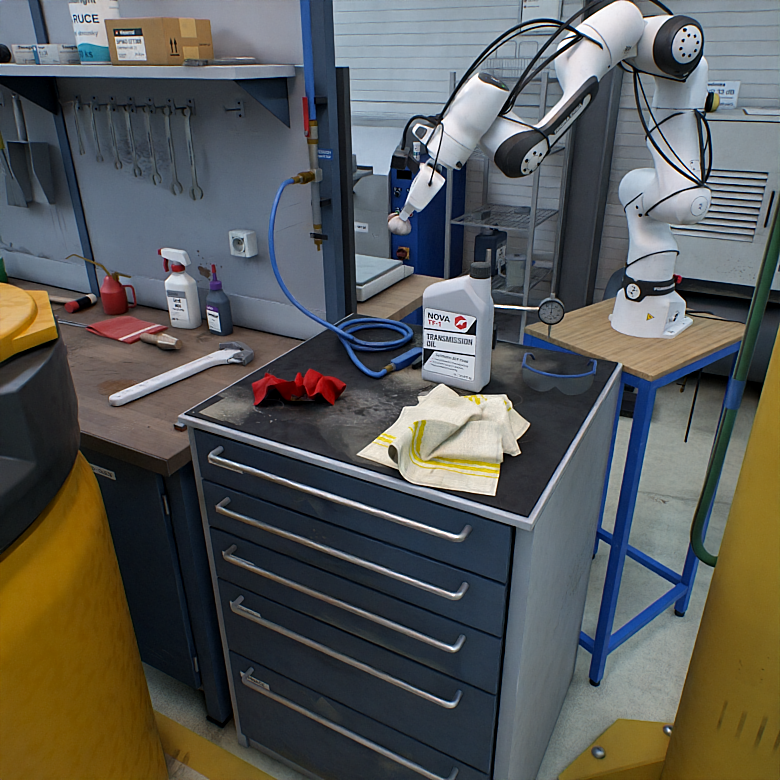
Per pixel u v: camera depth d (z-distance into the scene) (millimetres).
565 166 3811
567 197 3793
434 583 1170
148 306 2408
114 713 1260
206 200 1952
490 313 1341
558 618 1464
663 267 1623
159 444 1451
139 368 1802
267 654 1514
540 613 1246
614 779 1583
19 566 1003
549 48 3671
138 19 1559
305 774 1696
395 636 1277
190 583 1619
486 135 1374
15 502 956
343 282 1861
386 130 3737
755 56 3256
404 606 1231
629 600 2237
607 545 2486
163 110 1865
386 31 4060
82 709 1150
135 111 1935
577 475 1292
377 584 1243
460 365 1383
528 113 3856
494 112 1318
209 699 1804
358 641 1337
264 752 1753
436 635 1220
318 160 1705
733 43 3275
